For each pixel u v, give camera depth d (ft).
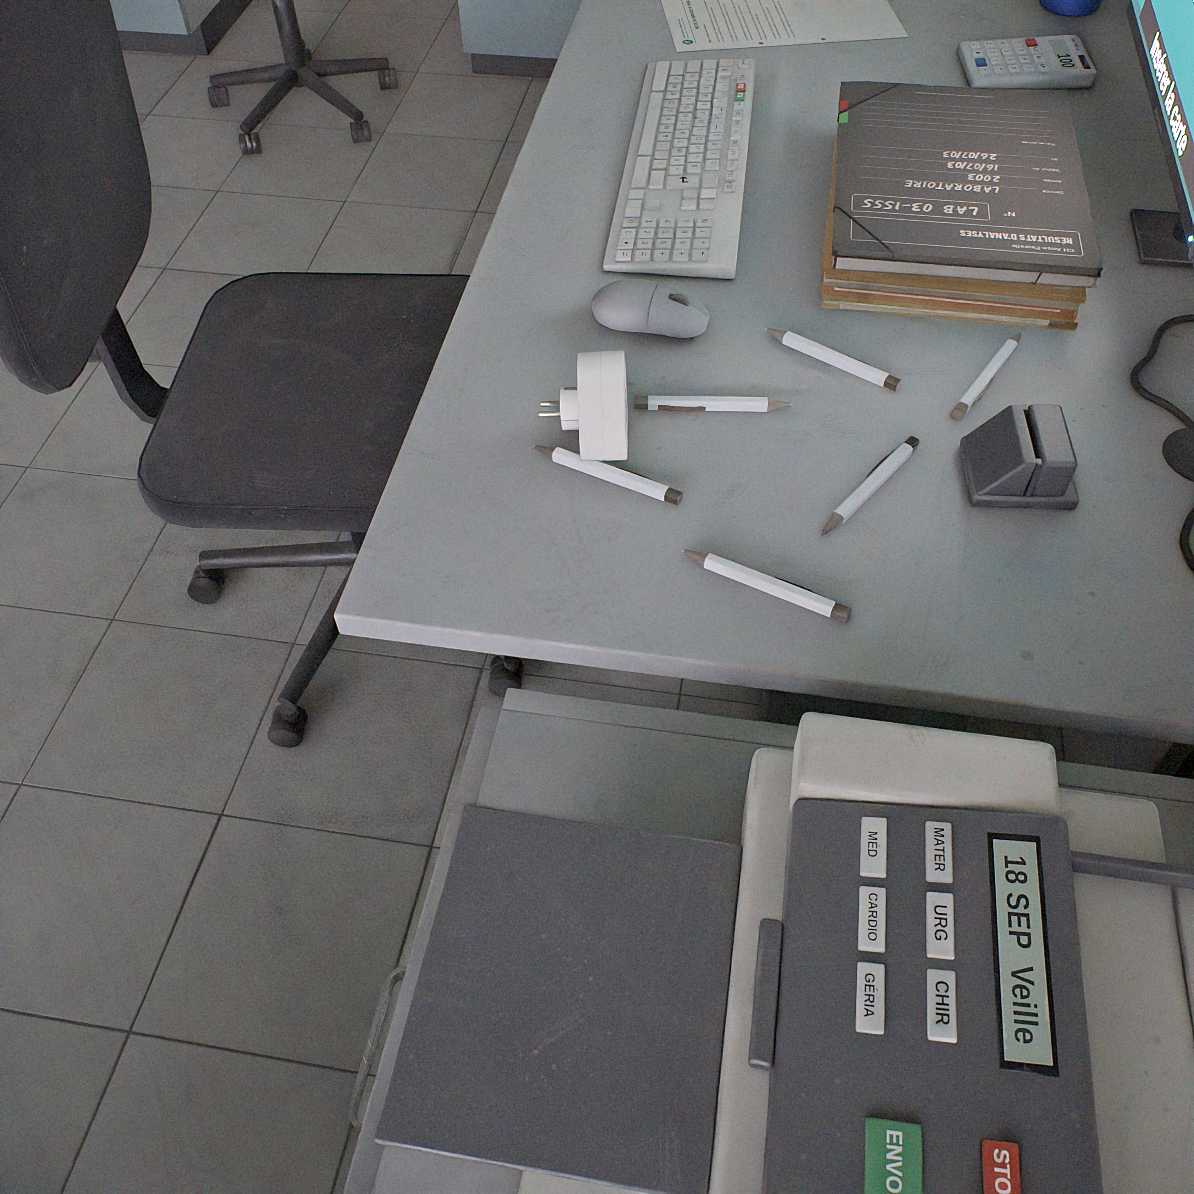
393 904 4.905
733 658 2.740
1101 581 2.871
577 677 5.641
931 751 2.195
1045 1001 1.863
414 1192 2.076
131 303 7.641
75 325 4.173
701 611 2.833
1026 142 3.775
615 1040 2.032
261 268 7.867
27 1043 4.561
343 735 5.453
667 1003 2.072
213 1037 4.562
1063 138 3.786
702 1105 1.960
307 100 9.334
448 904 2.200
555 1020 2.056
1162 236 3.761
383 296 5.109
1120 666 2.705
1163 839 2.492
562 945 2.145
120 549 6.238
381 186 8.495
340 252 7.969
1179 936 2.127
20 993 4.689
